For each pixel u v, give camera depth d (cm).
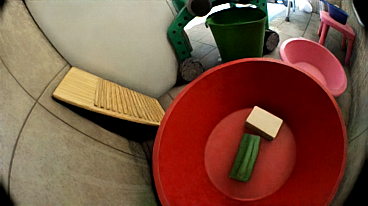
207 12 34.3
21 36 7.6
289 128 25.1
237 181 24.2
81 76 29.3
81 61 31.4
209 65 57.6
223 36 36.4
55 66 21.3
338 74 15.1
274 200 14.4
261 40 33.6
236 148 30.2
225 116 37.7
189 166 27.0
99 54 34.0
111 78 41.0
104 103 27.9
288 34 47.0
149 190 25.7
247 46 35.1
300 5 52.9
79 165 14.1
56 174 8.4
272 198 15.5
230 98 35.5
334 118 9.8
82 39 28.0
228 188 24.0
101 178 16.5
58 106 17.3
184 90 32.4
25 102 8.4
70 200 7.3
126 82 45.3
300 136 20.4
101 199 12.4
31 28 11.4
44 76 15.7
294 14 56.9
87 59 32.4
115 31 32.9
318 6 35.6
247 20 42.1
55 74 20.3
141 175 28.8
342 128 6.8
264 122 27.2
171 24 39.5
